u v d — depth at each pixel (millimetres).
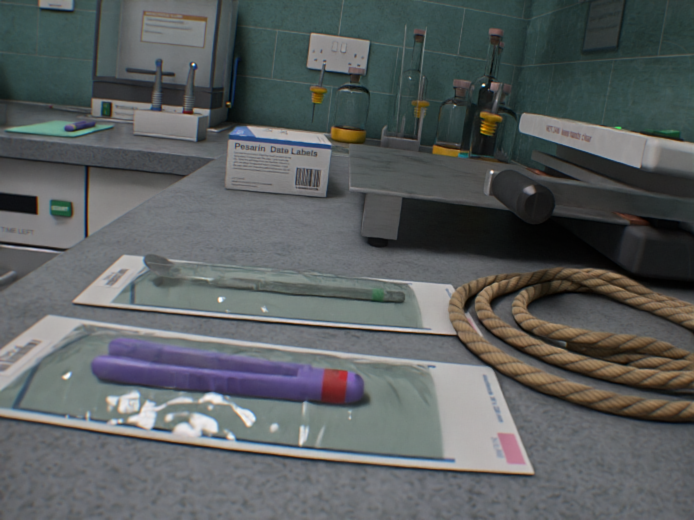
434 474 210
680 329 407
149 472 183
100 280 330
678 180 536
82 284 324
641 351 323
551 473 220
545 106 1270
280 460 203
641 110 846
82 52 1324
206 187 641
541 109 1294
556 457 231
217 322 307
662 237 494
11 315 270
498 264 507
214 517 169
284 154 653
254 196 630
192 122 996
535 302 421
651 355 352
